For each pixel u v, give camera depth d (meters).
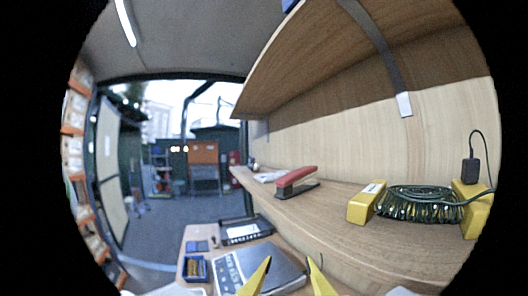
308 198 0.239
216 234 0.604
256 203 1.062
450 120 0.078
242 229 0.701
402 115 0.181
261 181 0.385
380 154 0.237
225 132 4.537
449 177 0.075
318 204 0.204
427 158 0.131
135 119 1.831
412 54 0.126
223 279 0.238
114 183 0.666
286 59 0.280
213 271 0.296
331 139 0.377
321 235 0.115
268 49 0.239
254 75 0.347
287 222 0.164
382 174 0.228
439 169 0.101
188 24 0.418
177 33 0.445
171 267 0.541
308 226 0.138
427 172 0.128
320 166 0.417
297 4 0.129
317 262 0.370
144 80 0.656
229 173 4.461
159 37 0.386
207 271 0.284
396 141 0.201
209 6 0.349
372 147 0.257
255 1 0.395
